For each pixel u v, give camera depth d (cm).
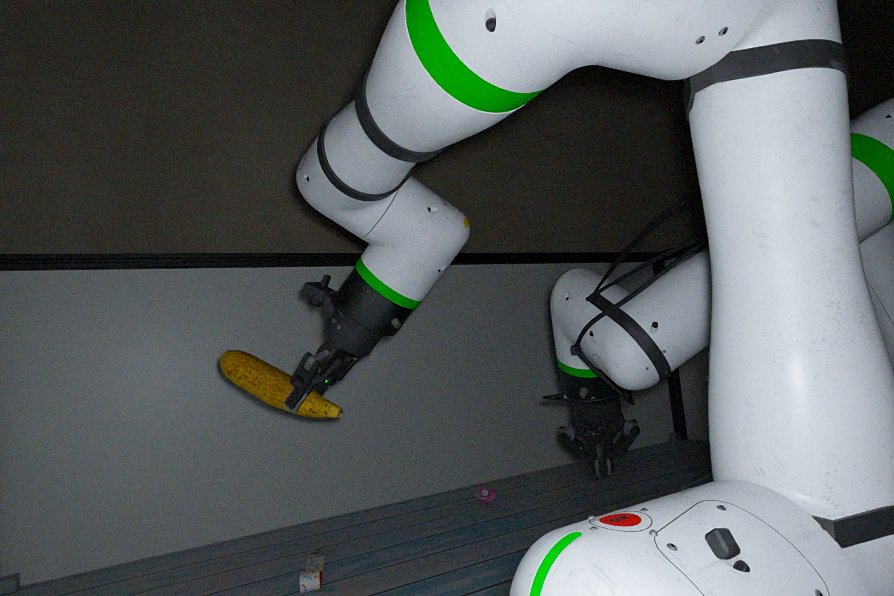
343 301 75.2
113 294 122.5
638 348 66.5
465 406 158.3
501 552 103.3
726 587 28.0
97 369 119.4
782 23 37.8
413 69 41.0
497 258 166.8
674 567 28.2
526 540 108.3
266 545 120.3
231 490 128.3
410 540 114.7
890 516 34.4
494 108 41.8
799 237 37.4
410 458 148.9
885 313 84.9
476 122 44.0
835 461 35.1
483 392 161.5
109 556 116.2
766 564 29.9
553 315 82.6
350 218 69.2
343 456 140.9
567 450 172.3
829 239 37.3
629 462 166.0
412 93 42.9
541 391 170.7
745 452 38.3
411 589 90.7
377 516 134.3
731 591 28.0
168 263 125.6
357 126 54.2
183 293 128.9
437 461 152.3
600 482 146.3
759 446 37.5
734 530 31.5
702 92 41.5
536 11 32.0
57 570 112.0
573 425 91.6
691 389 190.3
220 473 127.7
